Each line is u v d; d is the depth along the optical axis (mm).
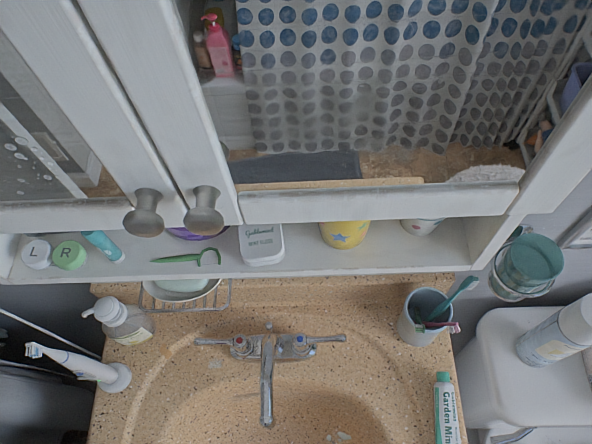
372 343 806
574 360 805
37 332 1115
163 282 622
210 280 646
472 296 895
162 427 770
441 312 721
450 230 470
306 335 762
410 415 752
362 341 813
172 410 781
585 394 779
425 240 467
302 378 793
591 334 615
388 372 786
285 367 801
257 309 843
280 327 835
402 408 758
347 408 814
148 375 801
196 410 808
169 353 819
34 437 962
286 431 877
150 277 473
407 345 795
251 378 799
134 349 824
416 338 751
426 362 780
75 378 1453
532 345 754
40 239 479
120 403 782
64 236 498
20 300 897
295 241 476
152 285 647
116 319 731
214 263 469
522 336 803
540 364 777
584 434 1078
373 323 817
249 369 804
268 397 683
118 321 730
